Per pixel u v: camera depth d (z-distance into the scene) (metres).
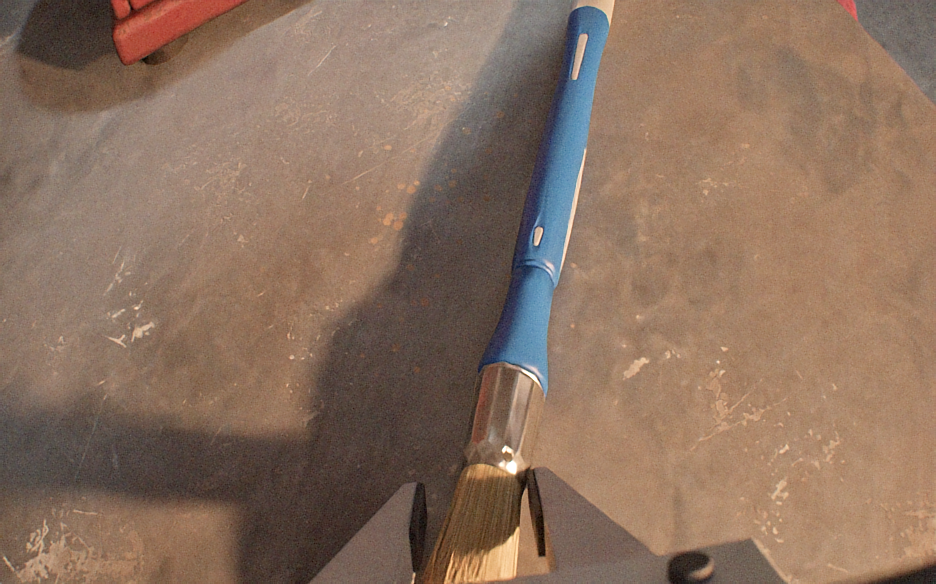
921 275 0.247
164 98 0.350
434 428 0.246
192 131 0.334
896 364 0.232
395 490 0.237
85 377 0.274
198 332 0.277
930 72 1.512
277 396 0.259
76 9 0.411
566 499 0.193
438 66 0.331
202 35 0.371
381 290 0.275
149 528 0.240
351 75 0.336
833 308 0.246
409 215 0.291
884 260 0.252
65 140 0.349
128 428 0.261
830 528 0.210
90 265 0.303
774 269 0.257
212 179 0.317
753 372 0.239
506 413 0.221
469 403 0.248
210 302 0.284
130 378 0.271
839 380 0.233
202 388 0.265
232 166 0.319
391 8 0.357
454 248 0.280
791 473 0.220
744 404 0.234
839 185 0.271
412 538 0.191
